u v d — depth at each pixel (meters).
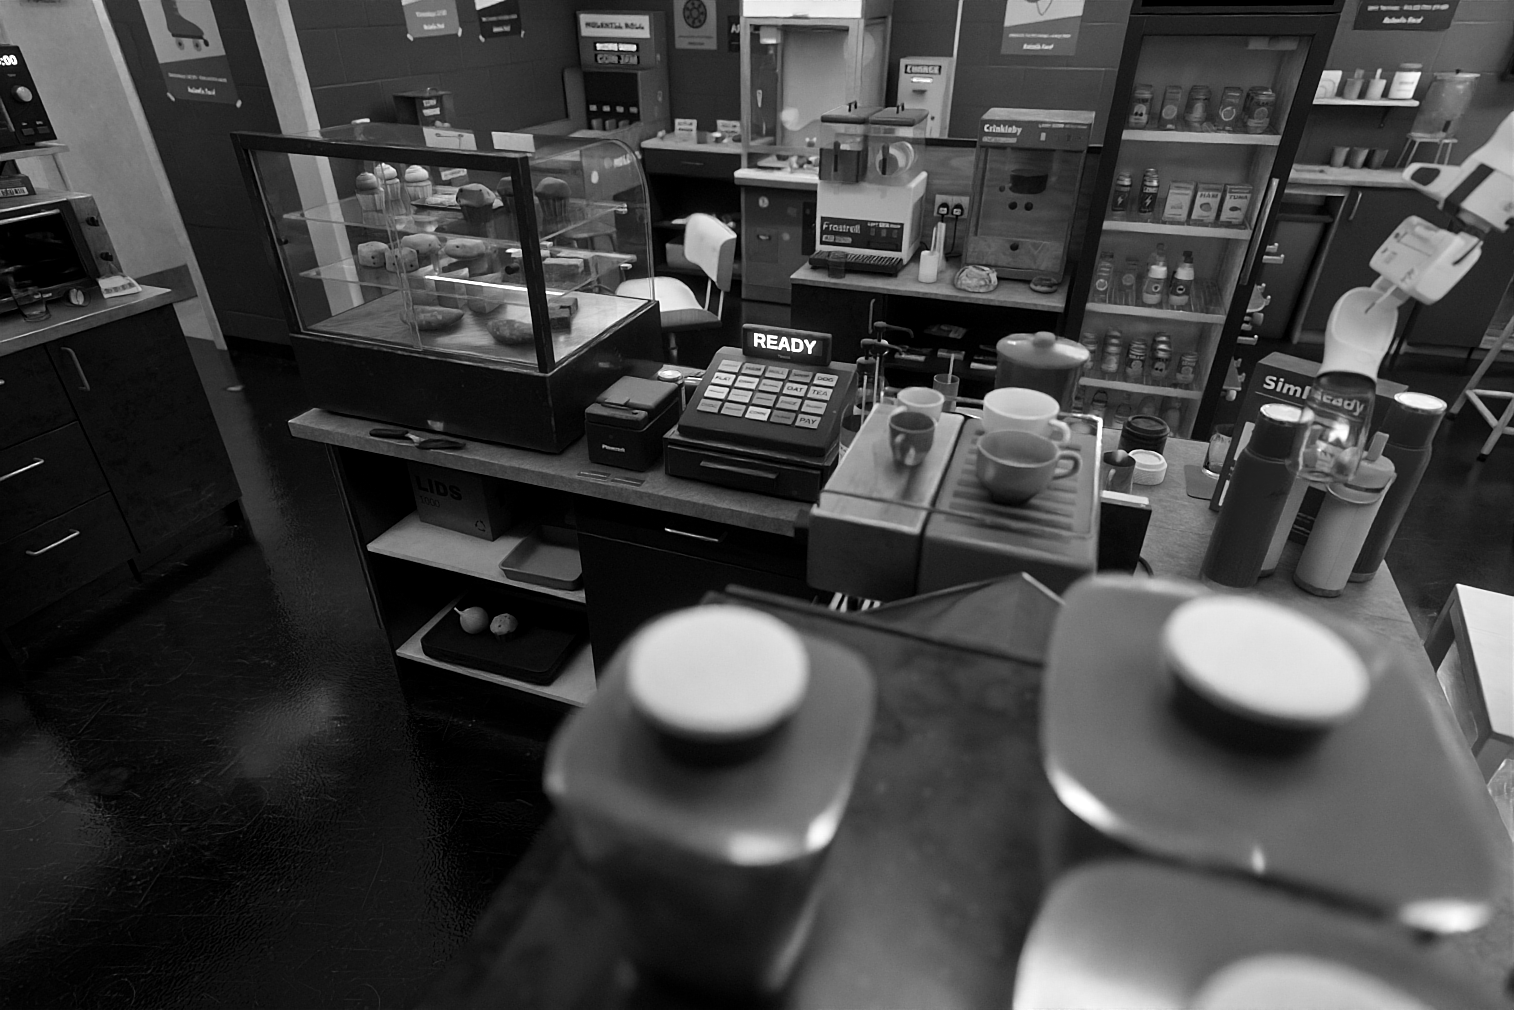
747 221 5.457
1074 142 3.189
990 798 0.553
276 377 4.563
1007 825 0.536
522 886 0.502
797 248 5.429
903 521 0.996
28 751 2.360
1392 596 1.473
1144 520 1.435
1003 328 3.965
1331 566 1.438
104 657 2.681
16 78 2.603
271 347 4.774
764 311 5.528
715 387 1.826
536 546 2.322
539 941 0.471
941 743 0.593
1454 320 4.706
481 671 2.450
